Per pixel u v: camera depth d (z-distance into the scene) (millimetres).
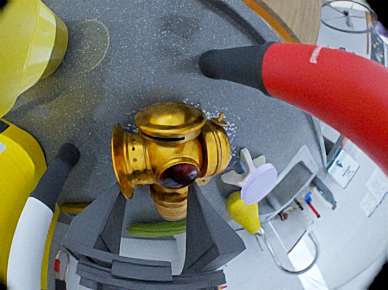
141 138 99
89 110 109
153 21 79
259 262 381
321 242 556
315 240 227
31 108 77
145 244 314
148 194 201
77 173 145
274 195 634
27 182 71
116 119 123
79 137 120
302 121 198
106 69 93
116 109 118
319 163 405
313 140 258
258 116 164
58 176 85
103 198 71
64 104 95
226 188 245
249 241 487
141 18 74
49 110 90
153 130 77
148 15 74
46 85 75
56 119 99
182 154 94
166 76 113
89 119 114
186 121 85
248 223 203
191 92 127
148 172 95
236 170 219
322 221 660
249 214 208
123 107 119
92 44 74
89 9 50
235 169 217
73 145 121
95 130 123
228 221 381
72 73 82
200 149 106
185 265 91
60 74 77
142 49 92
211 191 237
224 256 58
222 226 75
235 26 92
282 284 262
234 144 182
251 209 212
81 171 146
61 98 90
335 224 515
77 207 168
